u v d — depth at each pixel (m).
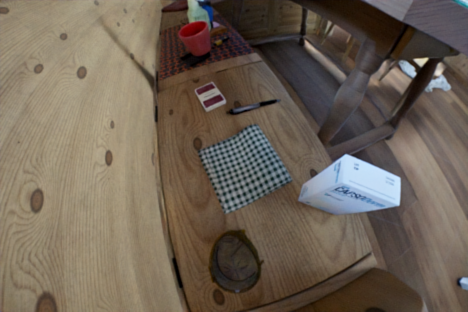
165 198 0.304
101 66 0.245
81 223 0.130
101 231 0.152
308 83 1.034
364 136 0.663
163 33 0.719
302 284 0.204
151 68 0.504
